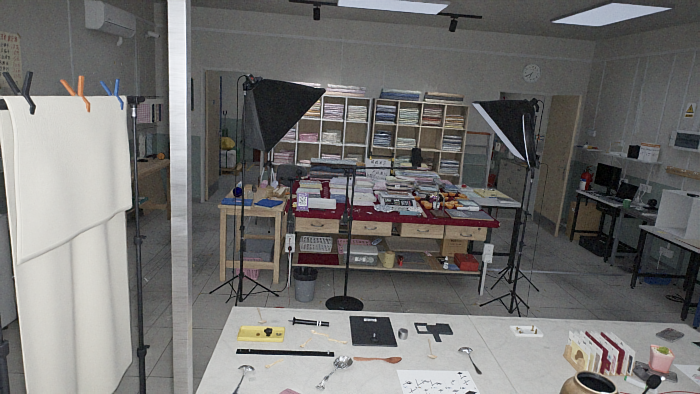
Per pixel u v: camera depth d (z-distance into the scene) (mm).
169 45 1272
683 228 4735
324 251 4632
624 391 1778
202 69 6623
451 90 6906
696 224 4318
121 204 1607
